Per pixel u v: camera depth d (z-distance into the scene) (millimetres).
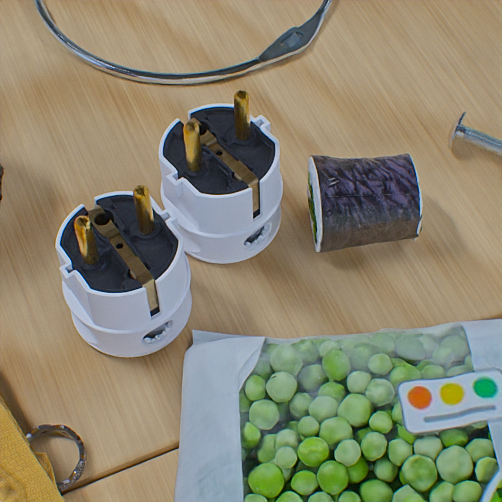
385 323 367
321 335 366
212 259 378
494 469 300
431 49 431
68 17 446
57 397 357
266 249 384
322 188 361
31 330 370
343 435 308
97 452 346
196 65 431
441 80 423
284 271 379
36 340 368
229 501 304
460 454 300
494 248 382
